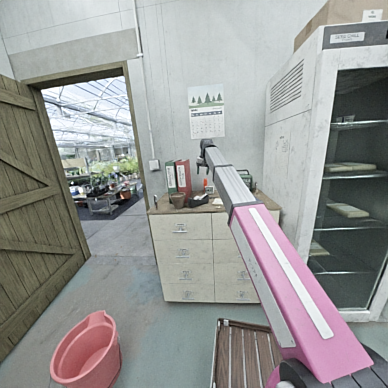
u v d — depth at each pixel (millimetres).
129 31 1137
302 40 867
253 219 418
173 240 1075
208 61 1160
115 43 1168
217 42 1118
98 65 1224
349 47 603
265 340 794
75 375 853
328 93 628
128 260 1902
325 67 602
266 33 1076
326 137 679
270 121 1145
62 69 1252
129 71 1223
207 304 1281
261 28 1070
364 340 938
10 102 1143
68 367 814
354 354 217
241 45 1111
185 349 984
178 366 902
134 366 913
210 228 1023
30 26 1174
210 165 739
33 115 1356
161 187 1499
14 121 1184
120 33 1145
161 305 1299
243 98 1217
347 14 684
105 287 1515
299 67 746
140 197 4654
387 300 960
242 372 681
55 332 1121
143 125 1342
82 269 1784
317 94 639
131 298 1381
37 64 1254
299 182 817
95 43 1177
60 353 792
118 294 1429
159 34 1131
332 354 218
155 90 1251
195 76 1198
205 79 1199
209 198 1212
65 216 1650
